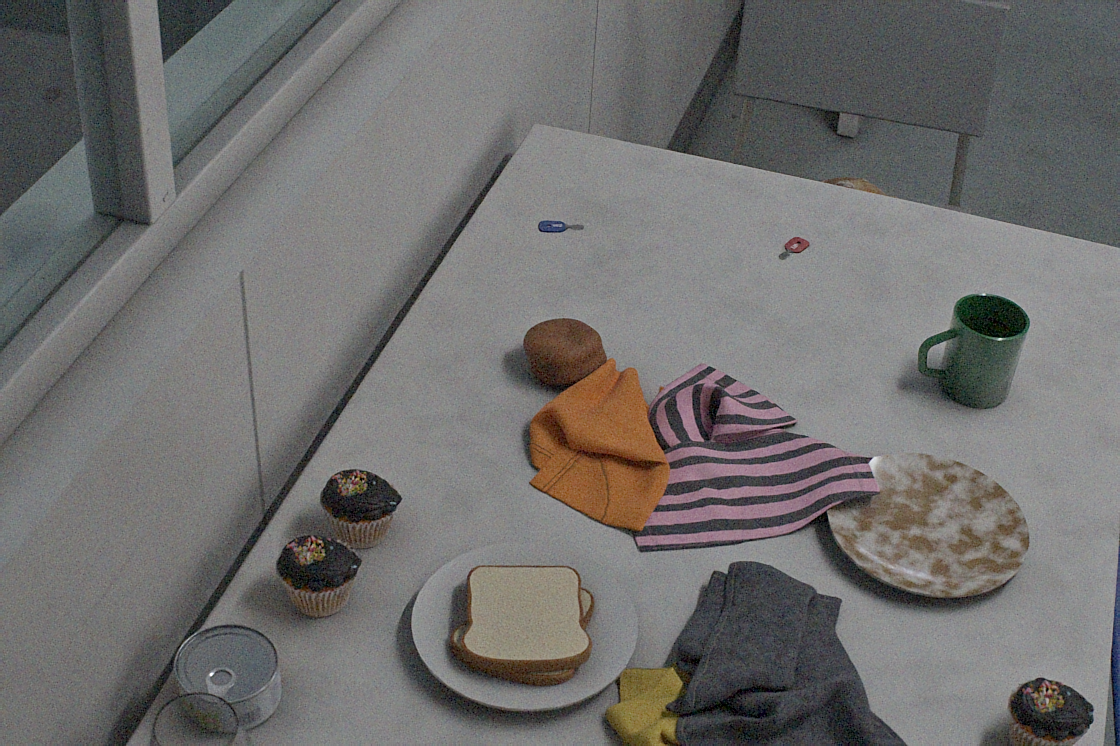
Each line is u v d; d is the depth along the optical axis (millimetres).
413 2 1794
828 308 1799
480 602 1383
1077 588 1473
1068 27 4127
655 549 1487
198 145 1447
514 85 2067
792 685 1330
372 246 1687
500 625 1364
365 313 1716
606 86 2591
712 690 1306
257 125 1501
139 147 1294
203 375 1348
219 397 1391
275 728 1302
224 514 1462
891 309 1804
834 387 1689
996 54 2385
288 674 1349
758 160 3486
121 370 1262
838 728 1309
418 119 1733
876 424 1646
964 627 1429
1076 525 1540
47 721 1200
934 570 1475
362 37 1705
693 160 2033
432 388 1655
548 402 1612
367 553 1466
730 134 3568
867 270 1862
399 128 1681
